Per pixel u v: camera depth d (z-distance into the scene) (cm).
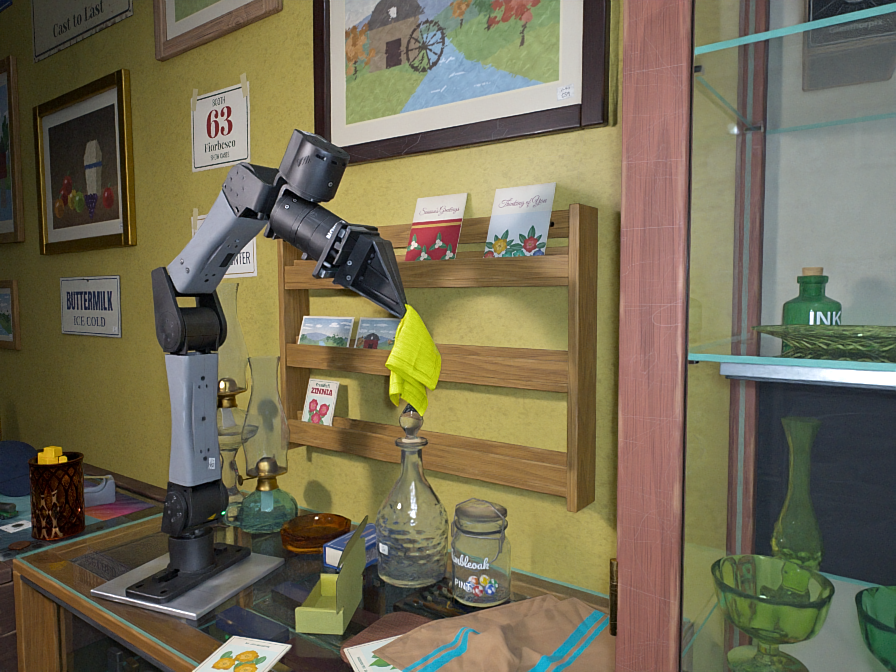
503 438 104.3
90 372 188.3
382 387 119.5
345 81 119.5
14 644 116.0
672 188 45.9
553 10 93.9
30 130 203.1
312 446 132.1
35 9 195.5
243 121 139.2
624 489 49.3
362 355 113.5
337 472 128.1
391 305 77.9
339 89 120.5
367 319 117.1
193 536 96.6
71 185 186.9
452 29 104.6
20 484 159.5
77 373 193.3
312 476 132.6
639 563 48.9
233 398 129.3
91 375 188.1
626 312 48.4
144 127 163.2
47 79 194.0
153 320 166.0
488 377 98.1
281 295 125.0
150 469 171.1
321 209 78.9
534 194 97.1
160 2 152.0
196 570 96.3
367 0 115.1
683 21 44.8
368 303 120.4
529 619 84.0
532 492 101.6
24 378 217.0
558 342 97.4
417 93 109.6
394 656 76.4
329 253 75.1
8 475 160.2
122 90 164.4
